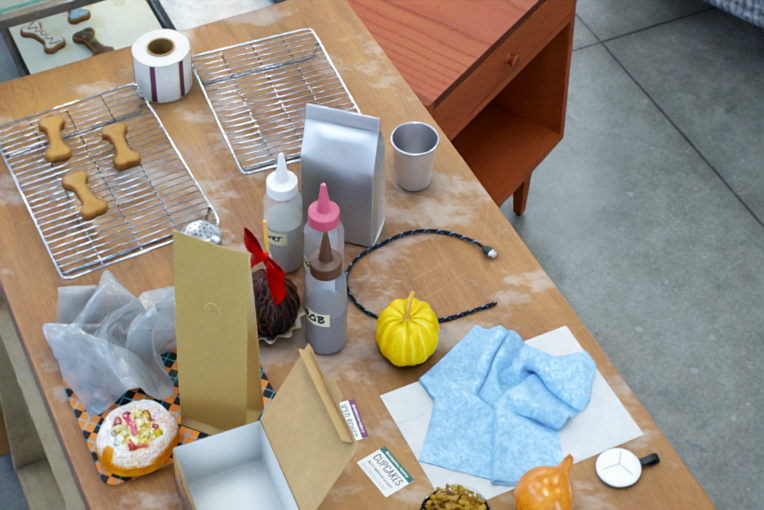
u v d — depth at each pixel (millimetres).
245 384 2082
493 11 3357
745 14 4158
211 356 2079
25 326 2291
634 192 3916
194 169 2532
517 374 2207
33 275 2364
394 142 2485
